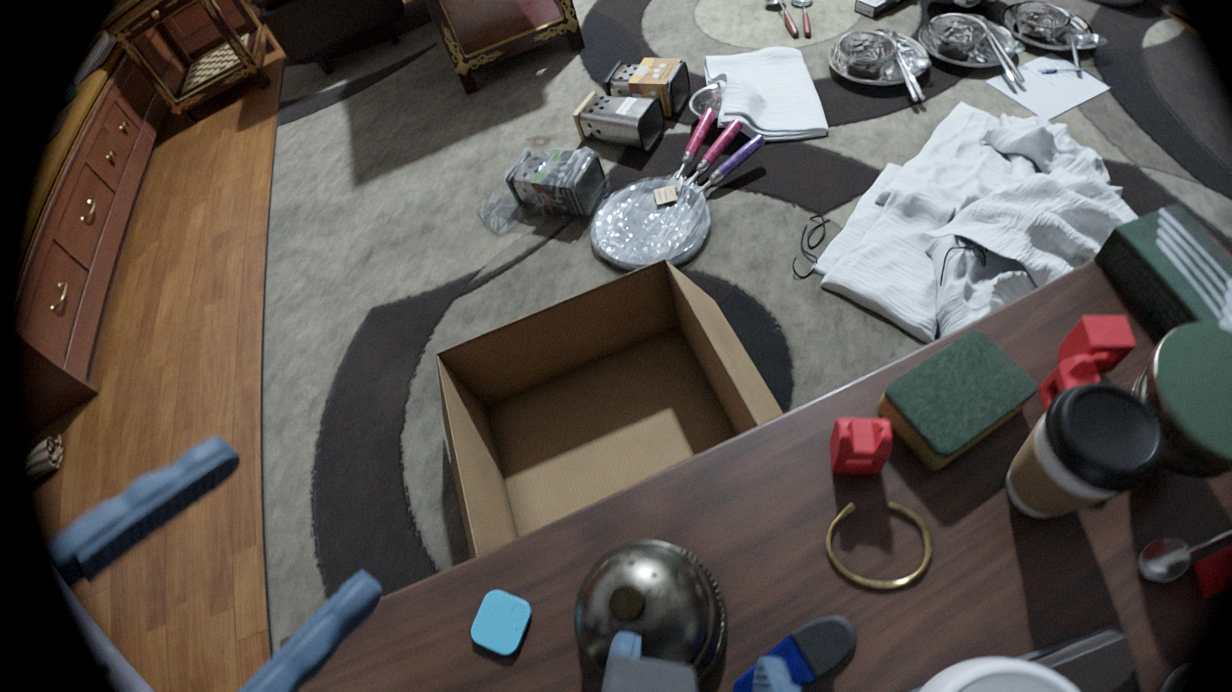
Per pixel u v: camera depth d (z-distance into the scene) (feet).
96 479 3.992
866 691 1.049
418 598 1.300
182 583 3.376
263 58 7.826
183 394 4.304
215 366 4.405
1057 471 0.952
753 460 1.349
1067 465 0.915
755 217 4.205
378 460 3.618
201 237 5.488
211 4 6.088
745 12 5.864
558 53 6.022
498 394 3.620
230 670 3.014
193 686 2.979
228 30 6.423
